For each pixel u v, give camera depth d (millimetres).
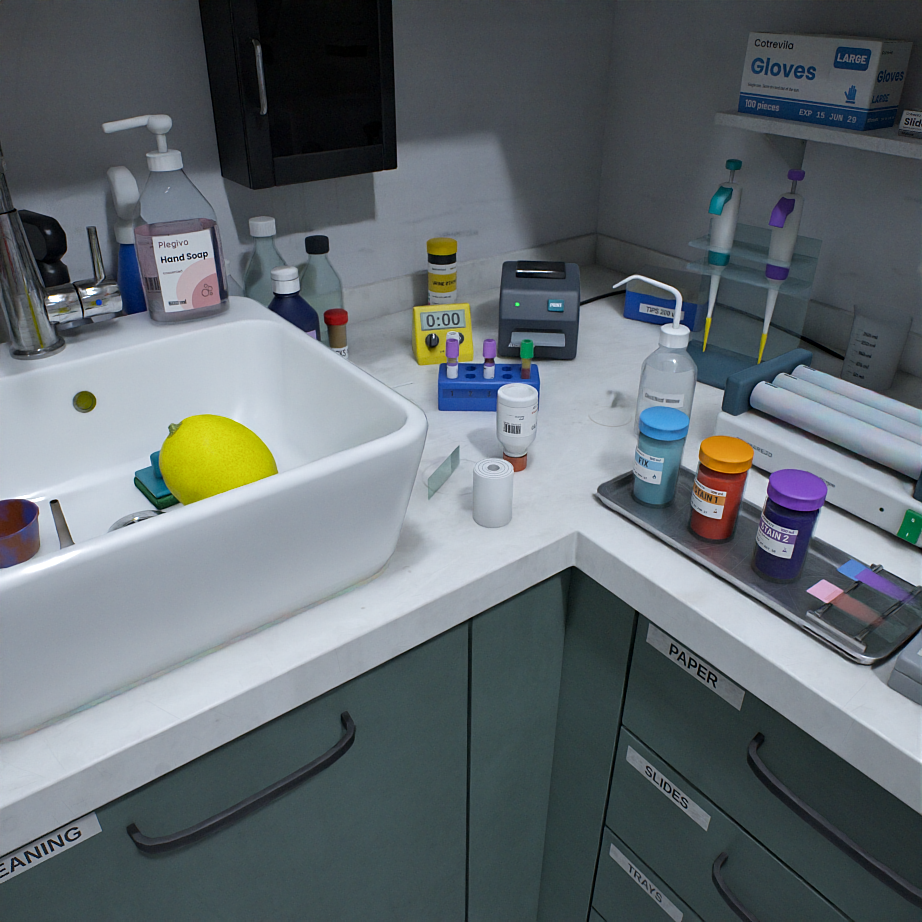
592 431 949
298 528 611
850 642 624
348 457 607
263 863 734
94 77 902
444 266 1176
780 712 639
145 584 548
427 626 703
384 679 730
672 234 1363
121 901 643
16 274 723
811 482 680
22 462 750
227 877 712
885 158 1044
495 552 749
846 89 960
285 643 646
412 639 698
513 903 1108
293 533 610
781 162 1164
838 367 1111
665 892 886
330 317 1024
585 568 789
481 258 1349
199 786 643
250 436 602
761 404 862
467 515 801
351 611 679
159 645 592
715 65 1199
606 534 774
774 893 740
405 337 1194
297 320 938
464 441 928
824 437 816
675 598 698
